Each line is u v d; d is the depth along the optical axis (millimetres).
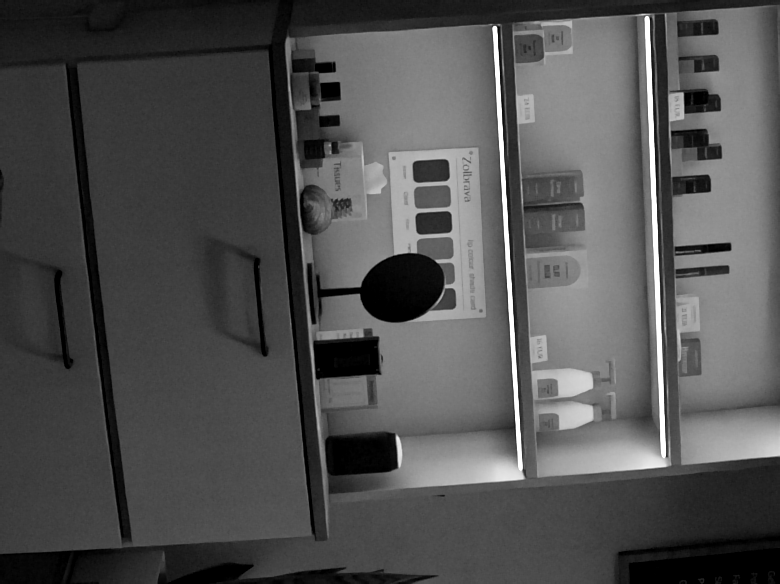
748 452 3779
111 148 3335
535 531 4009
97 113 3321
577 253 3789
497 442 3874
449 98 3793
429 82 3782
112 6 3600
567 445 3848
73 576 3611
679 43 3829
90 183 3342
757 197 3909
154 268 3384
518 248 3614
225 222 3385
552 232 3700
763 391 3990
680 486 4030
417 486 3684
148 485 3458
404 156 3801
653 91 3608
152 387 3425
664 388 3722
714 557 4062
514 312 3656
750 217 3915
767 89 3869
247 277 3408
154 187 3357
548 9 3541
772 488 4057
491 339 3897
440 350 3888
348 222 3815
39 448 3420
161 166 3352
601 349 3929
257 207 3387
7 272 3353
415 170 3809
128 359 3410
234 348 3430
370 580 3685
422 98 3787
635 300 3918
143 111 3330
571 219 3699
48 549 3459
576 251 3788
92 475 3442
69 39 3456
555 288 3795
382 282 3584
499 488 3701
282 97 3355
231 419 3454
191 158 3356
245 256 3400
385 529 3968
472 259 3857
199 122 3346
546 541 4017
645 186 3838
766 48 3853
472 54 3783
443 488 3687
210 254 3392
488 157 3825
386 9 3601
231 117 3351
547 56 3802
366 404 3634
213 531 3490
